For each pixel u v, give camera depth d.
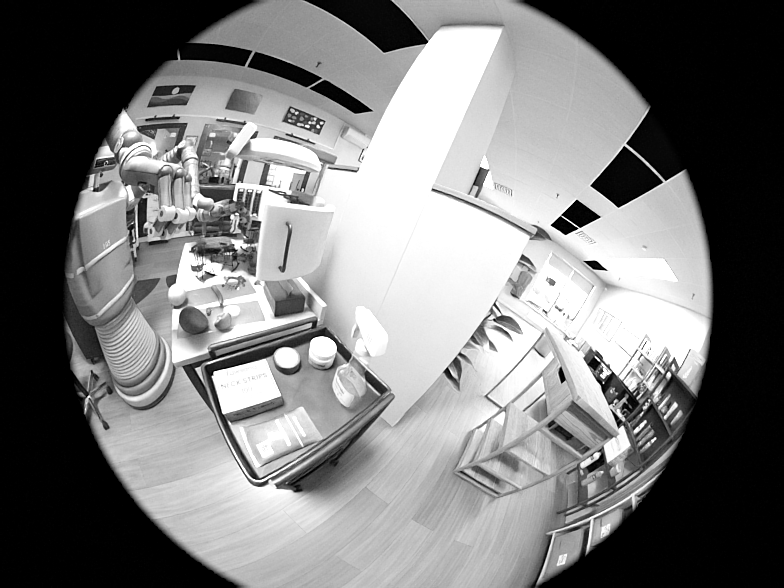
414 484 0.731
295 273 0.483
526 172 2.094
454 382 1.038
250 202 0.756
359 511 0.509
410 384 0.932
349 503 0.540
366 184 0.886
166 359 0.539
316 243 0.505
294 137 2.368
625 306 2.026
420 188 0.721
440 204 0.687
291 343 0.443
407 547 0.325
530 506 0.480
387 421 1.105
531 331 4.553
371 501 0.582
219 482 0.308
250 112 1.440
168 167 0.089
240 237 2.663
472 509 0.564
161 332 0.689
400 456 0.898
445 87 0.488
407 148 0.707
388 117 0.715
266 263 0.398
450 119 0.548
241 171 2.123
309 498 0.493
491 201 4.967
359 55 0.756
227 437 0.167
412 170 0.722
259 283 0.628
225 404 0.209
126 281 0.240
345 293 1.111
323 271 1.214
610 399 0.811
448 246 0.704
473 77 0.385
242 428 0.216
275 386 0.300
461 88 0.450
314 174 3.362
